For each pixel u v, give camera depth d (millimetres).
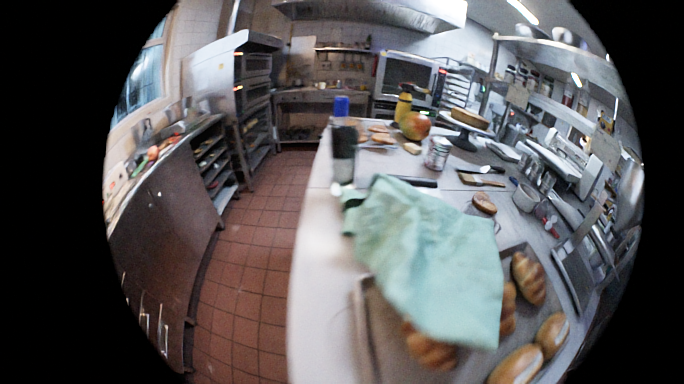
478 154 714
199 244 729
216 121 880
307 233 277
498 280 170
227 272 857
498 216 374
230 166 1252
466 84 2470
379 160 509
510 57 2012
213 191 1023
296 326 155
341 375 112
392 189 263
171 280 355
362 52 1995
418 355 122
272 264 1033
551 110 458
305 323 161
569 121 370
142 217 230
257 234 1198
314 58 1985
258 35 801
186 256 562
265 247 1126
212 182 1062
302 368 109
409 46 2029
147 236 249
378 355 140
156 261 278
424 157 573
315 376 105
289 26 1535
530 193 432
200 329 411
